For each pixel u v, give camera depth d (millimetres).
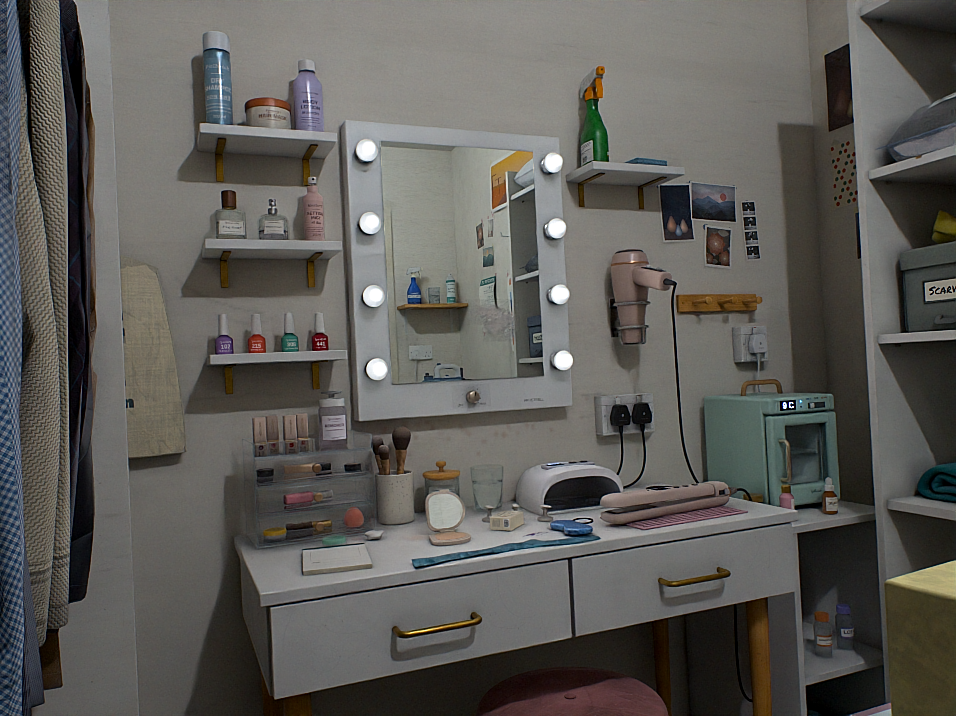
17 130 419
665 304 1890
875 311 1512
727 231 1965
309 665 1089
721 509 1476
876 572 1674
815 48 2080
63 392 549
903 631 200
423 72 1662
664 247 1894
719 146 1970
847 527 1741
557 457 1760
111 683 970
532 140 1710
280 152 1508
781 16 2066
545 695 1347
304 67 1490
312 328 1552
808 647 1706
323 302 1563
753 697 1477
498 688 1396
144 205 1438
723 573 1333
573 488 1704
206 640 1456
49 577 531
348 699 1557
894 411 1523
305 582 1111
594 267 1814
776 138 2046
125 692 976
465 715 1654
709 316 1941
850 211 1996
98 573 968
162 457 1436
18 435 395
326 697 1540
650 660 1841
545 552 1237
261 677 1432
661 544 1327
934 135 1421
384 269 1568
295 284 1542
